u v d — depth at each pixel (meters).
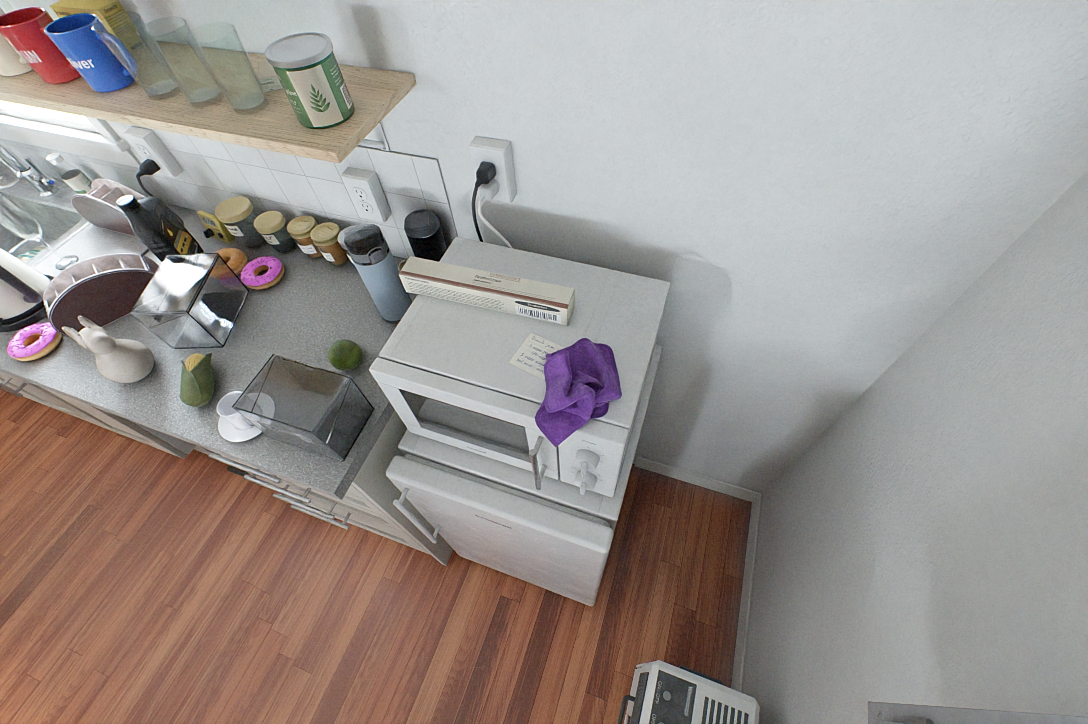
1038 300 0.644
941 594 0.680
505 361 0.823
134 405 1.055
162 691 1.518
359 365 1.085
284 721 1.458
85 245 1.375
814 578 1.097
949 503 0.713
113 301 1.167
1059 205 0.651
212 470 1.941
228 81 0.852
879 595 0.828
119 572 1.732
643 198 0.883
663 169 0.822
